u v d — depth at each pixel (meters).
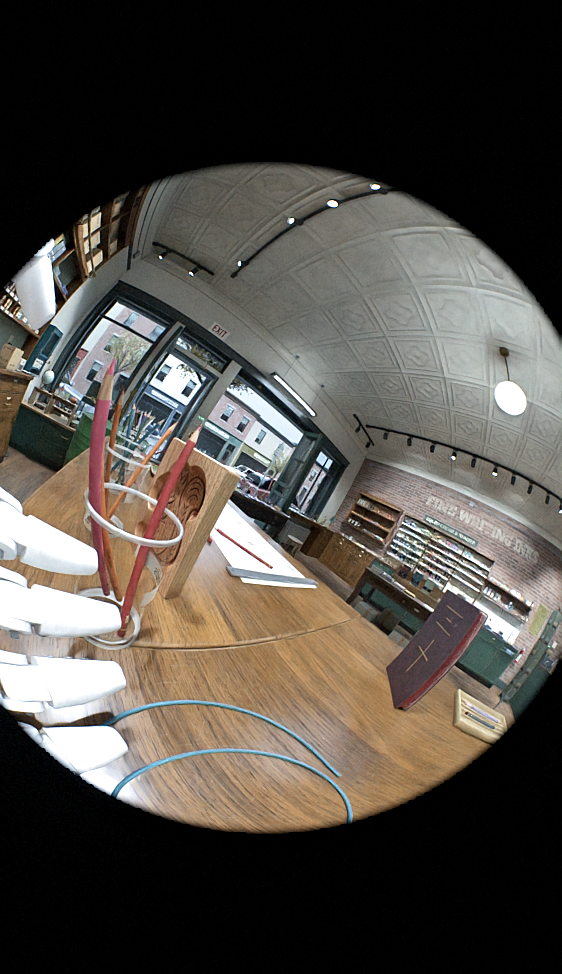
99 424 0.067
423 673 0.140
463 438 2.237
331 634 0.284
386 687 0.175
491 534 2.574
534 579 1.302
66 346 1.359
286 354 3.183
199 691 0.105
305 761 0.060
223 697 0.109
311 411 3.735
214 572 0.304
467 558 2.779
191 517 0.195
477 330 0.718
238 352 2.822
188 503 0.205
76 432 0.931
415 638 0.214
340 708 0.129
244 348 2.839
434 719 0.093
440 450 3.014
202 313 2.247
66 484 0.234
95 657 0.079
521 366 0.519
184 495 0.211
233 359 2.820
